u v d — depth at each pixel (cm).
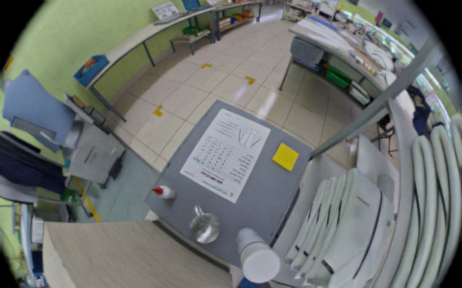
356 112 161.0
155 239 32.7
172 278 21.0
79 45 55.8
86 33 52.6
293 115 152.1
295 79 175.4
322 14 193.5
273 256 17.6
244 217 40.1
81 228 13.9
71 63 61.4
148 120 150.9
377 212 20.9
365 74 70.2
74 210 109.9
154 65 189.0
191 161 45.6
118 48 96.7
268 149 47.0
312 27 94.5
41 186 36.4
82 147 78.5
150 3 91.4
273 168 44.9
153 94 165.6
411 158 9.0
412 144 9.0
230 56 192.2
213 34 189.5
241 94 161.4
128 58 139.3
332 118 153.4
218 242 37.6
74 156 72.5
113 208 116.4
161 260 25.1
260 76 174.2
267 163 45.4
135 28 110.1
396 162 132.7
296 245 33.7
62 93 71.2
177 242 39.9
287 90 166.1
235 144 47.5
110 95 150.5
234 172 44.5
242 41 214.6
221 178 43.9
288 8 248.4
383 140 146.1
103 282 8.8
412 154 9.3
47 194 80.8
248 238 26.6
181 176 44.1
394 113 11.8
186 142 47.9
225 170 44.7
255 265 17.2
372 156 110.9
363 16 599.3
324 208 32.1
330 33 96.9
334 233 23.1
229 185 43.2
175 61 191.9
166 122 149.0
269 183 43.3
